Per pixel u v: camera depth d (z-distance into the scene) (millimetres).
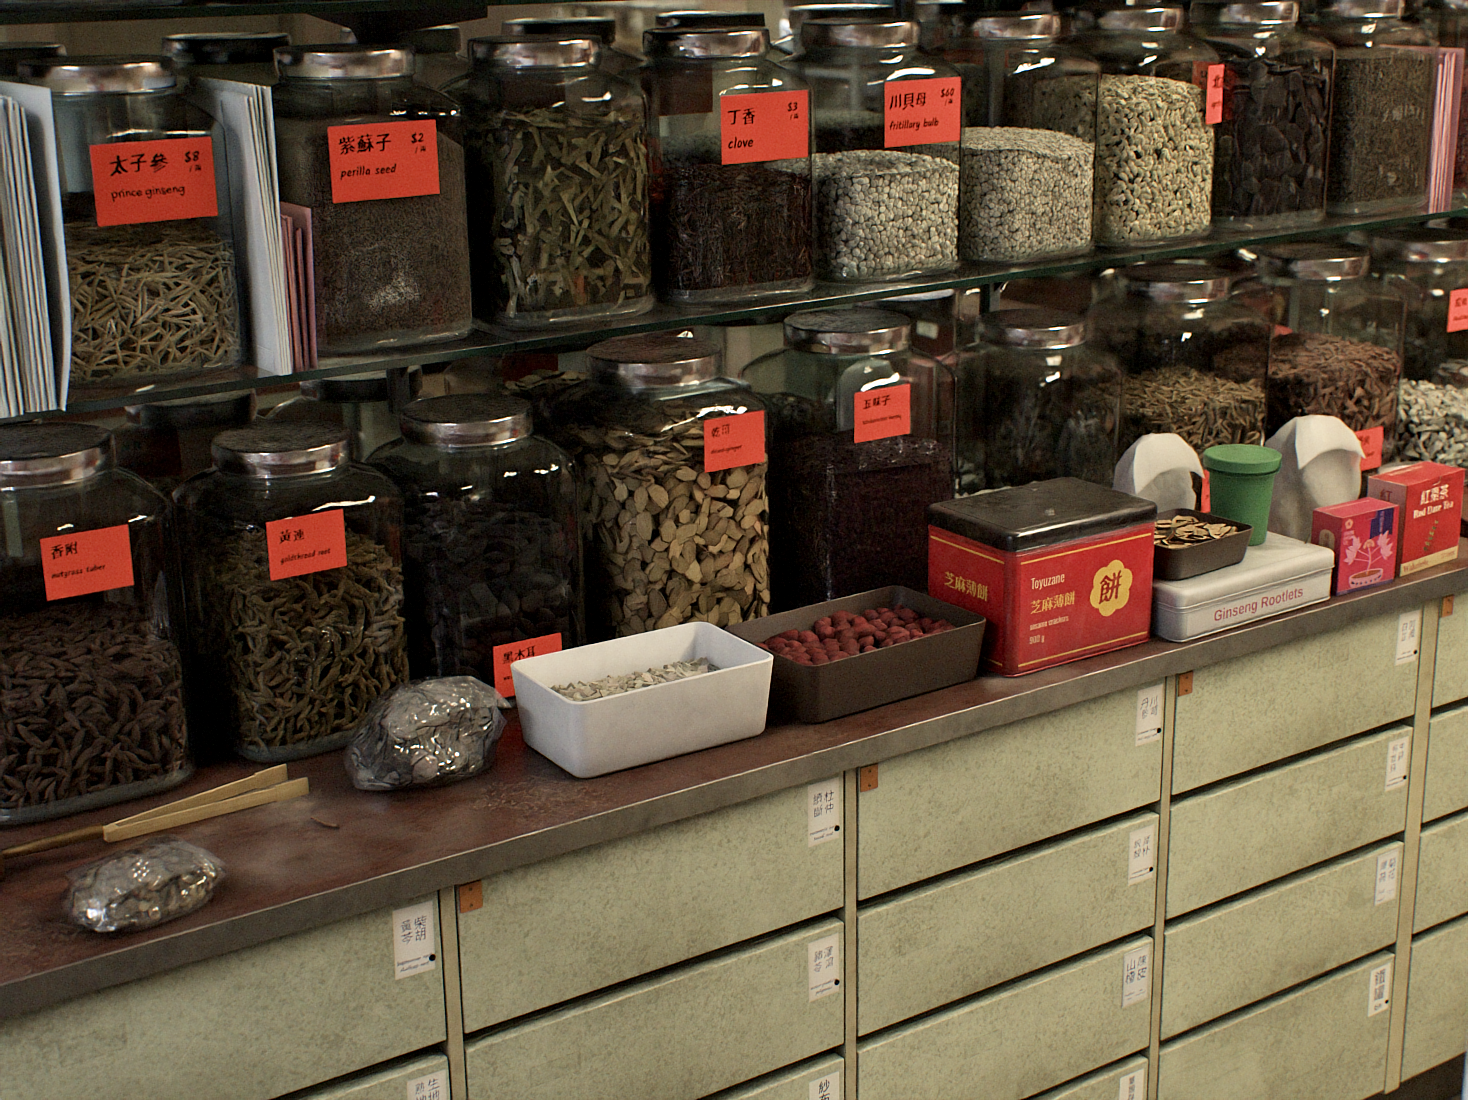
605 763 2173
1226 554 2600
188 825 2079
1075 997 2586
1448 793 2940
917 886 2417
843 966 2349
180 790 2163
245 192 2040
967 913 2443
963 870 2456
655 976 2223
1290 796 2739
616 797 2127
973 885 2438
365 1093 2023
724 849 2211
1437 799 2929
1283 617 2633
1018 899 2487
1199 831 2650
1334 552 2700
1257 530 2693
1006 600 2415
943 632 2375
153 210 1973
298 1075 1976
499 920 2067
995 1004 2506
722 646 2343
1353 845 2842
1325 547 2712
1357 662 2755
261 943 1921
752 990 2279
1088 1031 2615
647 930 2176
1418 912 2965
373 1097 2029
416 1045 2044
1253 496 2673
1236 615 2592
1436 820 2977
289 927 1916
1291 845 2764
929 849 2383
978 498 2534
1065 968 2575
